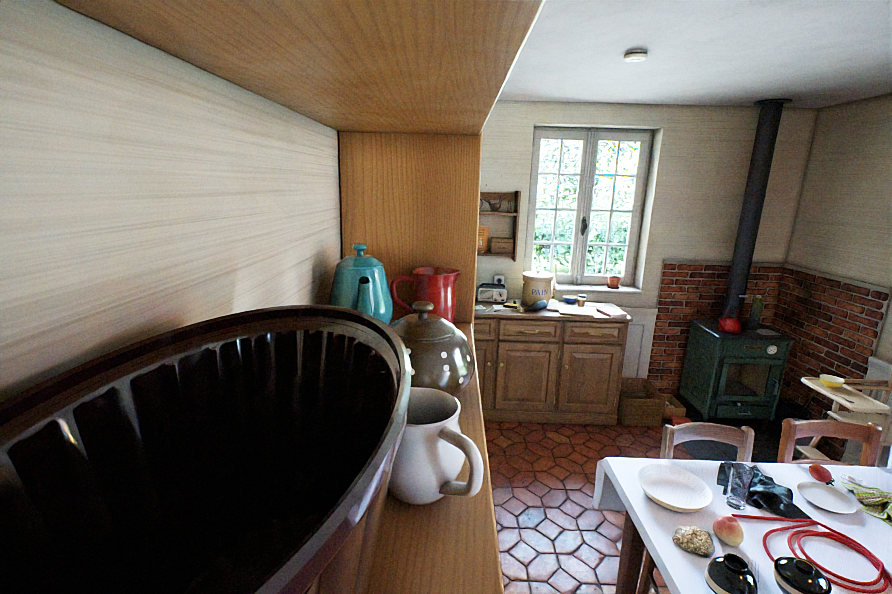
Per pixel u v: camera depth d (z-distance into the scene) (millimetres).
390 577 272
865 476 1699
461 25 222
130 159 261
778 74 2423
